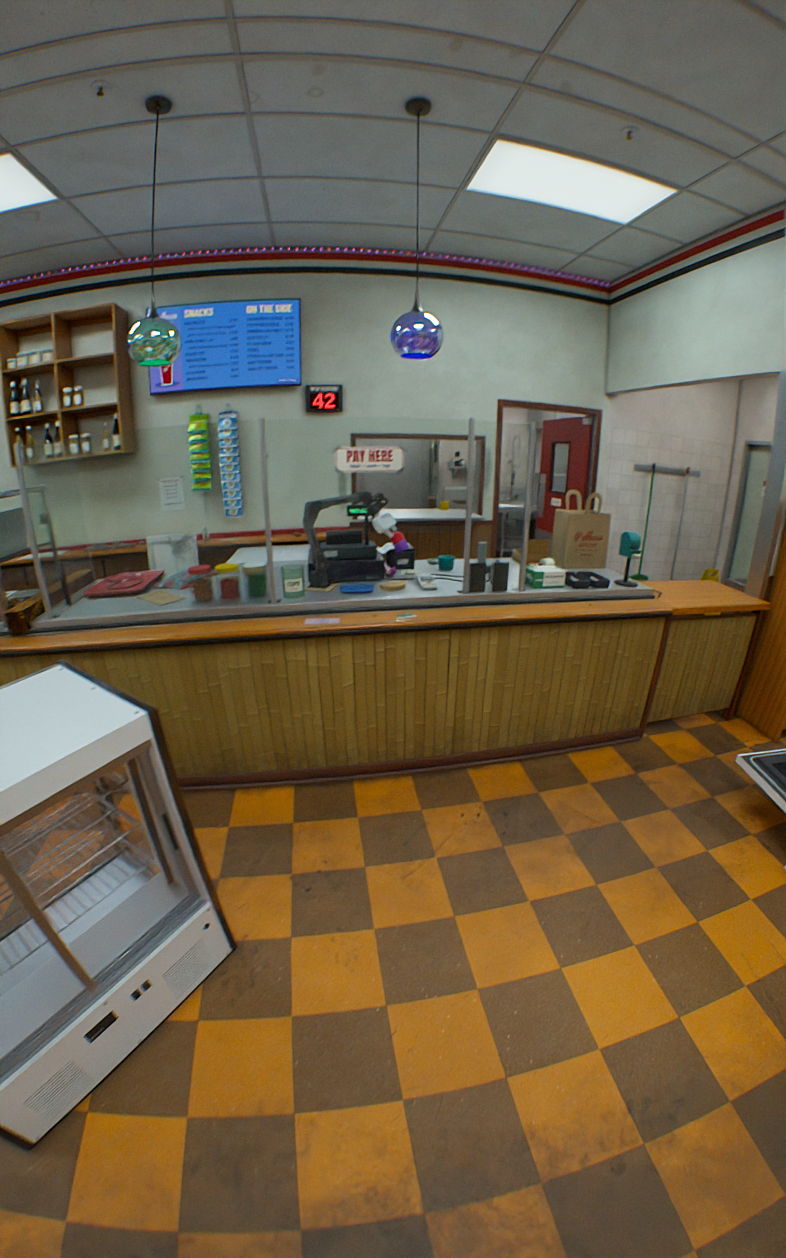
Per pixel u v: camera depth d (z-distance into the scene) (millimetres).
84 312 2691
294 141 1673
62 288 2707
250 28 923
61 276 2665
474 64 1160
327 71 1200
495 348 3552
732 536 4491
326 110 1453
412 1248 606
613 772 2346
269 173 1943
